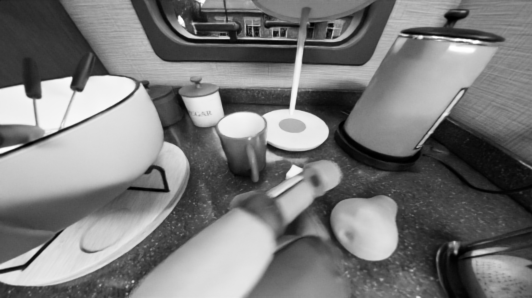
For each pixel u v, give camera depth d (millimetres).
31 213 90
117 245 153
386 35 354
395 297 136
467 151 283
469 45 146
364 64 404
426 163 282
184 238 175
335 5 221
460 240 175
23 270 134
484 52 147
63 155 93
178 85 457
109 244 157
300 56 295
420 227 188
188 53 384
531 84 210
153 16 330
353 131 285
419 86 185
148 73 430
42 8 283
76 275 138
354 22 381
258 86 457
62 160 93
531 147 211
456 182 246
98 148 110
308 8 243
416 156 270
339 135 315
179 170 237
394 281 146
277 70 421
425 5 309
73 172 100
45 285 136
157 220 181
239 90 448
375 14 321
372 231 131
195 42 396
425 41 157
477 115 280
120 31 355
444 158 295
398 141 233
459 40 147
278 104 481
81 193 109
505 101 240
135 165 146
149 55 395
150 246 168
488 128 263
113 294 135
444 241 174
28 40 268
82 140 101
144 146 153
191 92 311
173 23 376
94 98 218
